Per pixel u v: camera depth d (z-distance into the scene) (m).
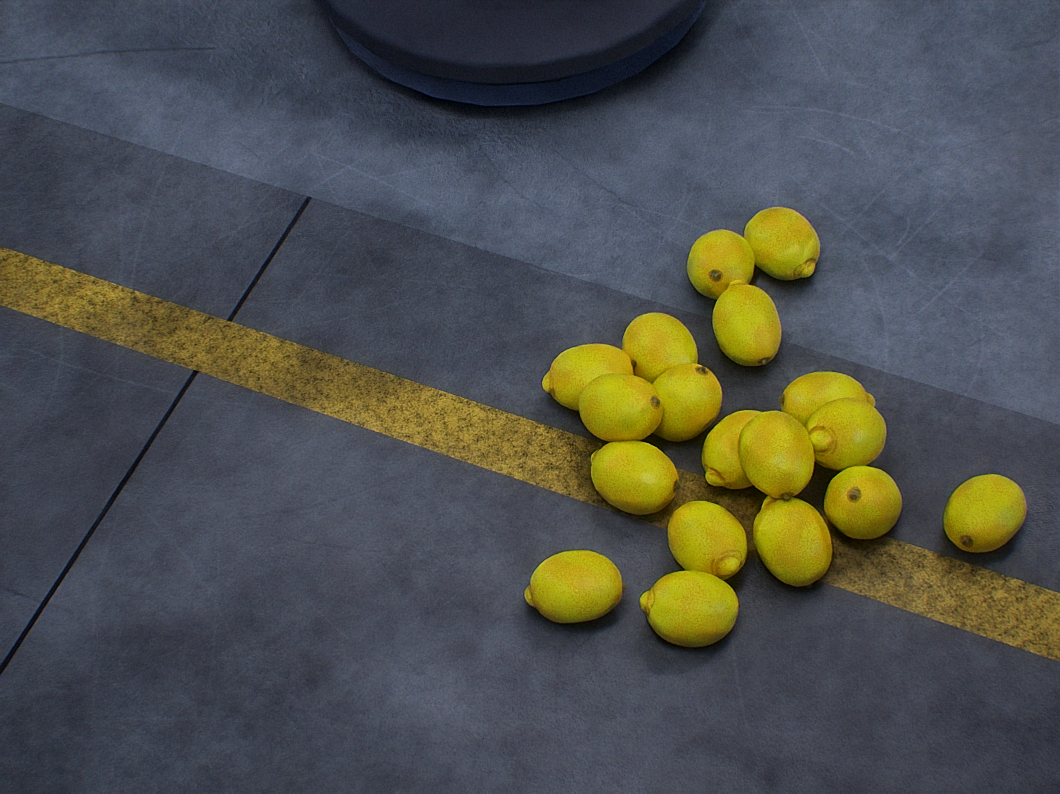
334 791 1.915
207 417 2.182
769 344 2.138
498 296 2.259
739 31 2.485
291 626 2.024
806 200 2.318
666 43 2.416
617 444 2.052
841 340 2.198
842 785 1.892
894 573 2.022
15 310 2.284
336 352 2.225
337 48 2.505
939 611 1.994
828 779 1.896
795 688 1.953
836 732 1.924
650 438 2.135
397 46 2.336
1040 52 2.437
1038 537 2.039
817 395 2.072
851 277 2.248
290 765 1.934
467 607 2.026
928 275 2.244
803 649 1.978
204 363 2.225
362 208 2.347
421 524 2.087
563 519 2.081
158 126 2.442
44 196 2.385
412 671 1.986
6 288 2.304
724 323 2.145
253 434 2.165
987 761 1.898
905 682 1.951
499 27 2.319
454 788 1.911
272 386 2.201
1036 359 2.169
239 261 2.309
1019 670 1.952
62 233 2.349
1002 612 1.990
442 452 2.138
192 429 2.173
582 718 1.947
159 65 2.504
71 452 2.164
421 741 1.941
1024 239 2.267
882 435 2.025
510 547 2.065
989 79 2.415
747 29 2.487
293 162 2.396
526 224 2.319
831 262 2.263
